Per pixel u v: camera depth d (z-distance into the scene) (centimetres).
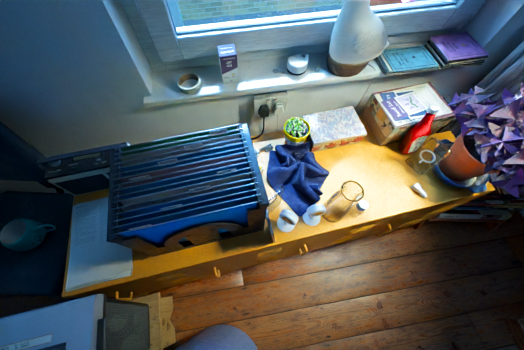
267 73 92.0
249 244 80.5
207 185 61.8
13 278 89.8
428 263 135.1
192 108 96.0
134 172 63.0
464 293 128.0
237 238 81.5
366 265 134.9
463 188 88.2
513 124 69.0
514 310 124.1
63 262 92.5
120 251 79.2
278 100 95.3
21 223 92.5
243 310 125.3
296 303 126.5
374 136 99.9
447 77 104.6
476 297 127.0
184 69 93.4
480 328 120.7
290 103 102.9
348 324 122.0
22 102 80.5
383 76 93.7
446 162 88.0
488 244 139.6
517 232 142.6
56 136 97.4
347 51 79.6
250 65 94.2
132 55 73.8
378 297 127.4
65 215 101.0
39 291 87.9
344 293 128.5
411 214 94.2
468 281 130.6
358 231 99.8
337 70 87.8
